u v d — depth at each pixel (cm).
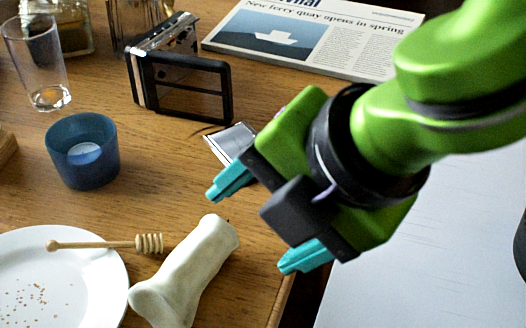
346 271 61.4
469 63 24.1
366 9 95.2
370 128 30.0
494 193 69.0
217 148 71.8
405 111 28.2
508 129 25.4
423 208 67.5
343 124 36.0
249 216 64.8
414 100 26.8
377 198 31.7
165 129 76.0
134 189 68.3
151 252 60.1
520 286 59.5
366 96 31.3
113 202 66.8
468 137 25.9
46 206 66.6
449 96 25.1
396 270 61.3
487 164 72.6
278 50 87.0
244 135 73.5
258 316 55.6
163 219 64.8
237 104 79.5
